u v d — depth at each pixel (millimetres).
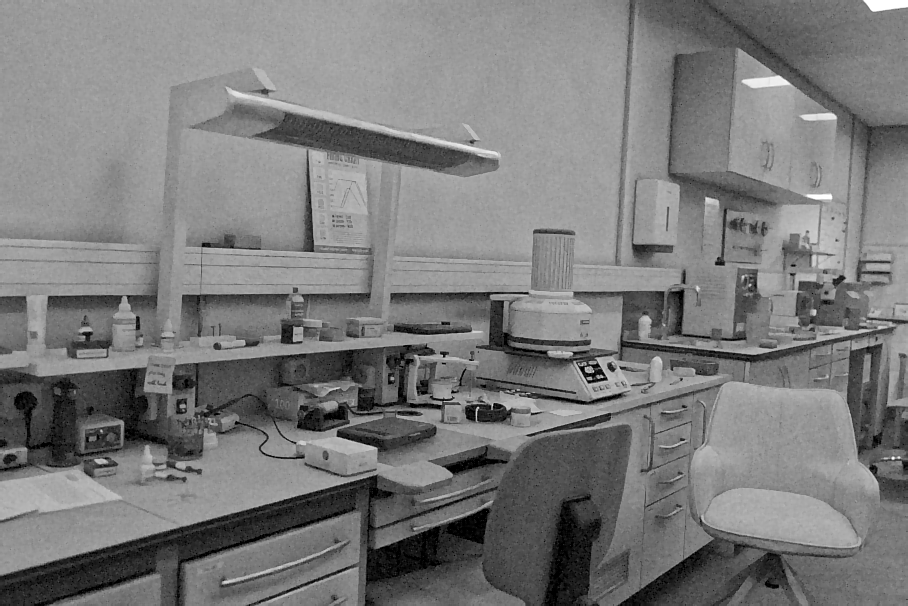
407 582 1829
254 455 1701
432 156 1978
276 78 2133
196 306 1962
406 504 1707
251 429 1946
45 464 1560
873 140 7774
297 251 2231
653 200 3806
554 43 3206
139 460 1620
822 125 5241
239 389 2107
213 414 1902
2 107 1603
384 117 2467
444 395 2320
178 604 1312
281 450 1754
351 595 1593
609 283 3593
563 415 2302
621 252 3747
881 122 7540
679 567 3325
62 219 1712
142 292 1805
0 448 1508
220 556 1338
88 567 1134
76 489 1405
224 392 2071
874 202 7777
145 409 1781
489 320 2983
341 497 1584
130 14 1800
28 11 1629
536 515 1489
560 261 2691
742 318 4152
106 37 1761
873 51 5190
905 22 4575
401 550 2290
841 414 2663
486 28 2845
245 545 1387
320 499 1480
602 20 3501
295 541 1466
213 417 1886
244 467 1604
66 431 1553
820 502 2530
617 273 3649
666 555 3061
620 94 3681
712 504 2542
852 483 2489
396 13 2478
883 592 3234
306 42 2205
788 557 3584
